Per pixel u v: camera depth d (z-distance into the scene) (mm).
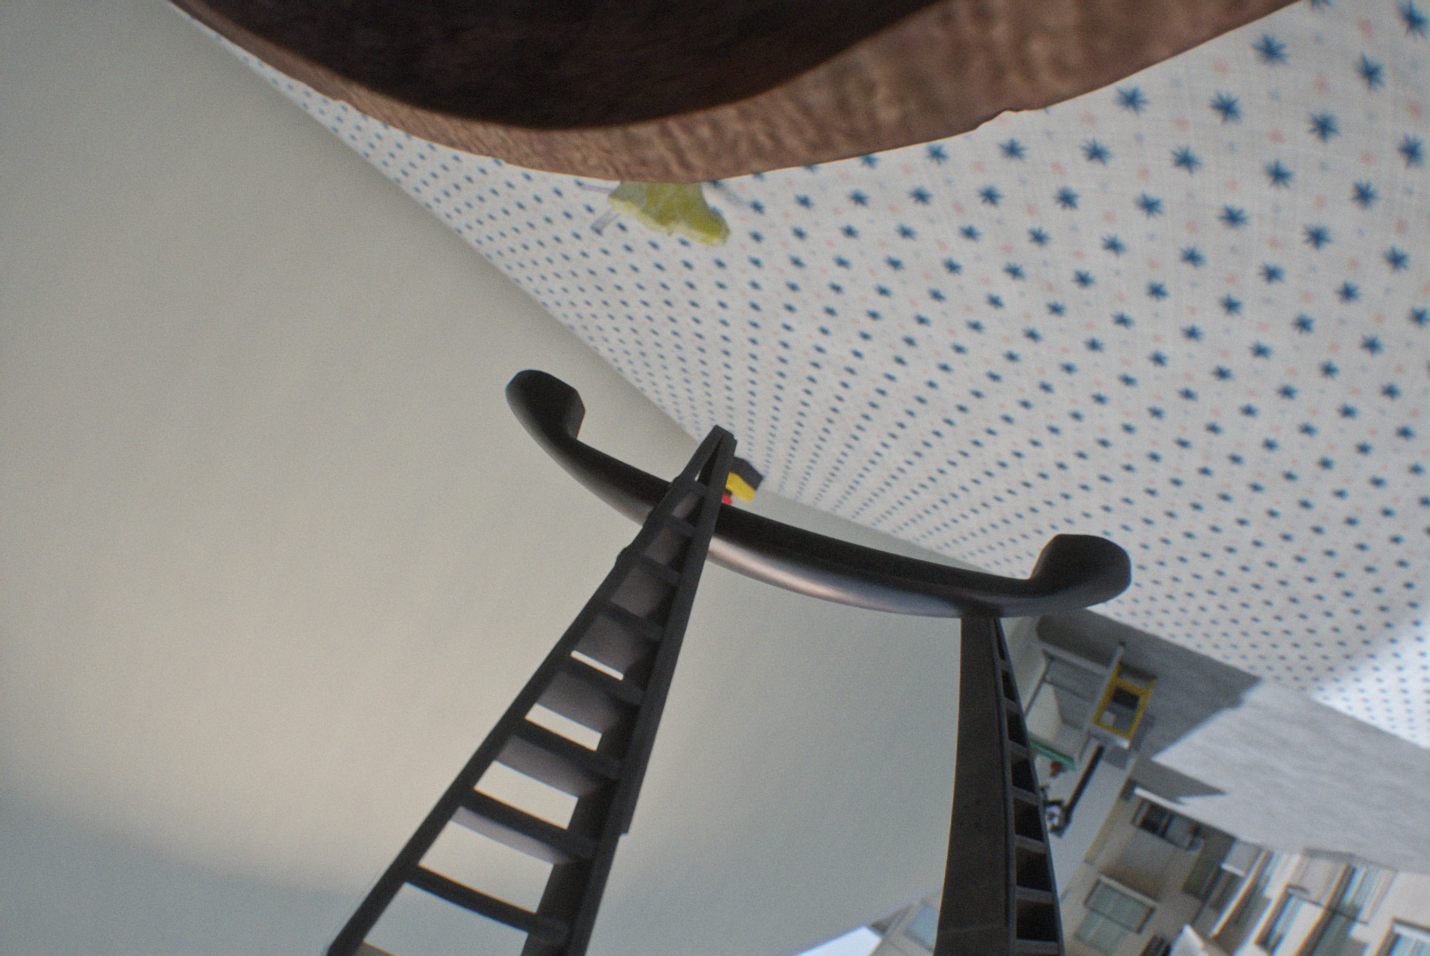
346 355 701
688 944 1833
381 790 900
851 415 607
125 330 478
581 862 54
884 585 102
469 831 1054
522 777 1111
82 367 445
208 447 601
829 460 781
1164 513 392
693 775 1494
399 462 798
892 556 104
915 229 305
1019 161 217
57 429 436
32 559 433
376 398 748
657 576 78
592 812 60
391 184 662
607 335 792
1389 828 2070
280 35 131
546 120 131
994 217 260
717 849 1712
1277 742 2517
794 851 2123
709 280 501
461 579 917
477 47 144
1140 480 379
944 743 3030
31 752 433
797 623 1595
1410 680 253
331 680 800
